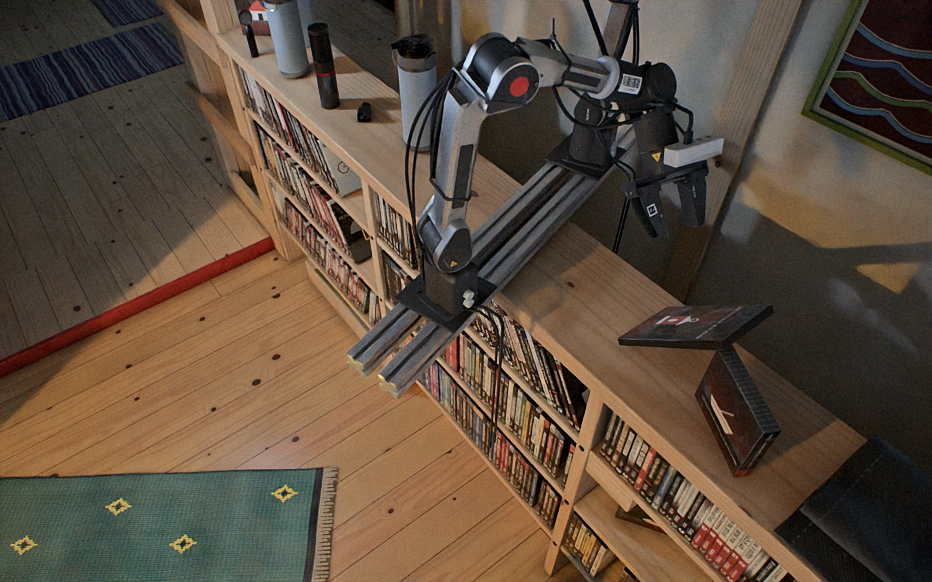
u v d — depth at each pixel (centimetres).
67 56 367.5
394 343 106.6
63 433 206.9
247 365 223.7
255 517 185.8
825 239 141.4
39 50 374.8
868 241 133.7
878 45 113.7
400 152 146.0
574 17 171.1
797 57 128.0
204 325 236.5
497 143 228.1
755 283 162.9
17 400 216.0
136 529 184.2
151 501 189.8
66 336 228.5
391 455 198.9
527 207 127.0
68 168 294.9
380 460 197.9
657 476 106.5
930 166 115.4
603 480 122.3
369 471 195.5
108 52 369.6
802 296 153.2
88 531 184.1
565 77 84.5
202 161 296.0
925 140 114.6
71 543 181.8
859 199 131.1
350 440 202.8
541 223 123.4
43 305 237.1
